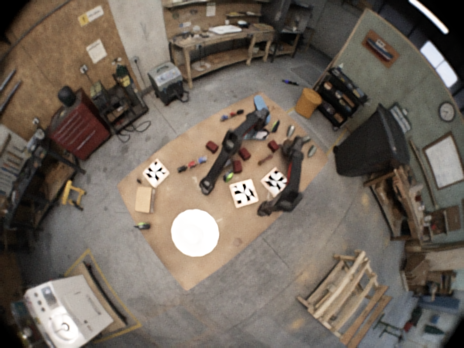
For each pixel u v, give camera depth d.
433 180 0.926
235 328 1.303
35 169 0.780
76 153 1.442
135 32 1.096
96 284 1.146
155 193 0.968
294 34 2.550
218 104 2.213
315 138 2.191
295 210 1.826
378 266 1.602
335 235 1.758
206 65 2.178
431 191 0.967
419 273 0.980
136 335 1.065
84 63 0.902
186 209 0.957
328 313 0.923
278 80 2.556
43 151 0.829
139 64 1.622
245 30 1.756
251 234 0.944
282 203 0.611
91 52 0.862
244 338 1.247
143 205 0.867
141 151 1.893
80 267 1.139
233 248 0.909
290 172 0.635
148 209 0.864
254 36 1.908
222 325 1.310
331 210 1.862
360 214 1.879
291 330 1.294
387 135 0.961
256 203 1.005
